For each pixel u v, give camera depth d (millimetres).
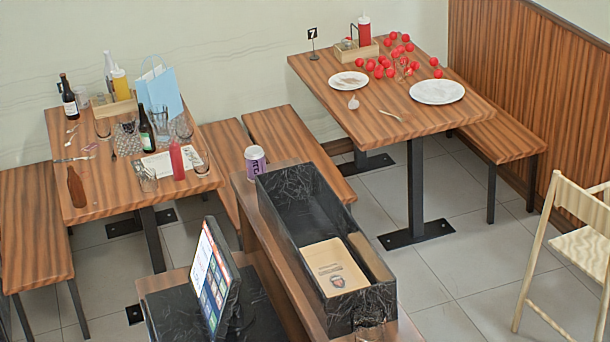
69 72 4362
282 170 2522
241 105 4790
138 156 3879
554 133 4157
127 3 4283
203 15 4449
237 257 2923
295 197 2587
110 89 4179
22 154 4500
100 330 3993
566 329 3739
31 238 3902
